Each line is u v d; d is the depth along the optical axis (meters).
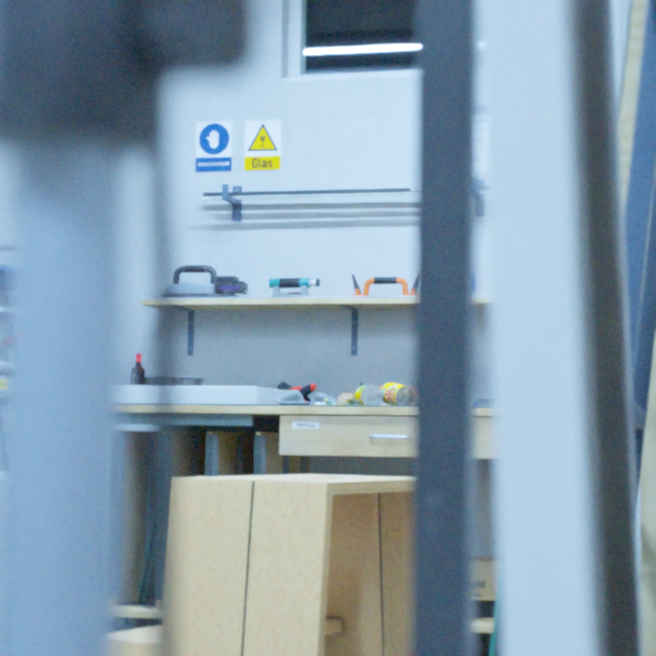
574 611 0.685
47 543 0.339
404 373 5.749
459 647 0.777
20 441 0.343
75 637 0.339
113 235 0.351
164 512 0.392
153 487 0.393
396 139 5.821
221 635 2.974
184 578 3.039
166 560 0.391
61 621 0.338
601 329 0.926
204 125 5.998
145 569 5.207
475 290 0.810
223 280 5.776
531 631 0.689
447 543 0.783
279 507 2.952
